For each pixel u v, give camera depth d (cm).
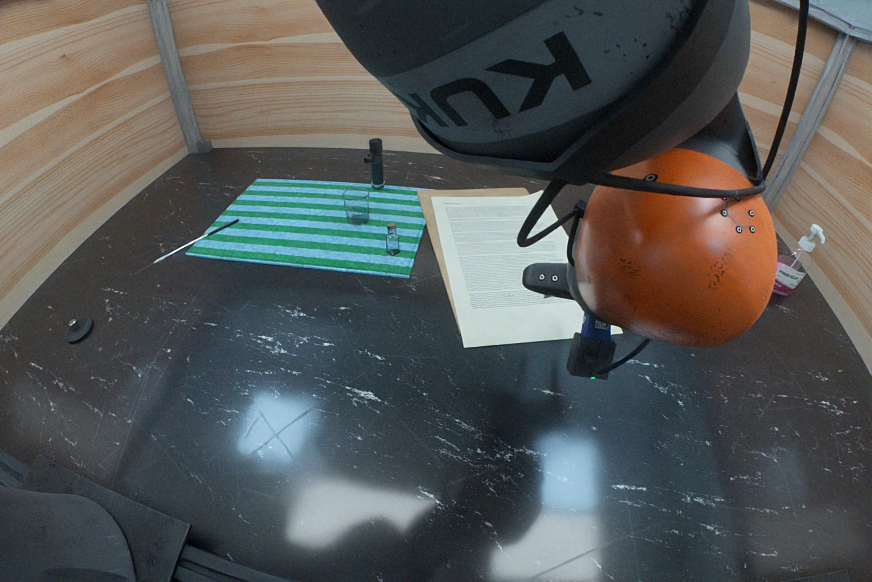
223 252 70.1
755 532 37.6
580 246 25.2
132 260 68.5
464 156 12.8
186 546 31.7
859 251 61.3
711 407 51.1
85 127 65.7
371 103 95.1
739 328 17.3
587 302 29.5
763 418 49.6
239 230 75.3
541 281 41.3
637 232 17.9
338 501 40.8
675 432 48.3
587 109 8.9
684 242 16.4
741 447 46.3
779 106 74.6
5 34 38.2
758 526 38.1
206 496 39.2
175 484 39.6
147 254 69.9
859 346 60.0
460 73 8.7
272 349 55.2
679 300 17.4
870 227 57.9
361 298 63.4
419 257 71.5
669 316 18.6
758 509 39.7
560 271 40.4
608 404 51.4
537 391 52.6
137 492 38.0
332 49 84.4
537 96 8.8
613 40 7.2
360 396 50.8
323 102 95.8
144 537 30.9
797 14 56.6
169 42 79.8
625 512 40.8
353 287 65.2
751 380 54.7
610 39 7.1
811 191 76.8
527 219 14.4
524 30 7.2
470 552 37.7
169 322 57.5
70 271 65.6
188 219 79.1
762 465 44.1
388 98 93.7
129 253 70.1
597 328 37.2
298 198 84.5
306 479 42.3
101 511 30.6
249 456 43.5
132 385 48.4
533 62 7.9
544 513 40.9
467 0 6.6
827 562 33.1
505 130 10.3
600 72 7.9
